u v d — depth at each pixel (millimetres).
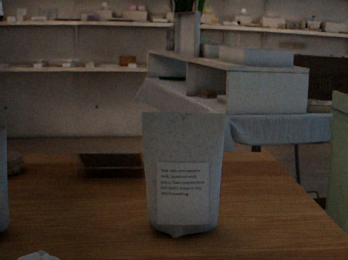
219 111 2168
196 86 2631
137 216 694
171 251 594
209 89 2669
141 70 4583
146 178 620
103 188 802
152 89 3355
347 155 1921
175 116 612
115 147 4618
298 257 607
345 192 1948
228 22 4781
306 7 5300
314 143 5418
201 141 623
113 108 4983
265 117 2149
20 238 585
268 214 745
